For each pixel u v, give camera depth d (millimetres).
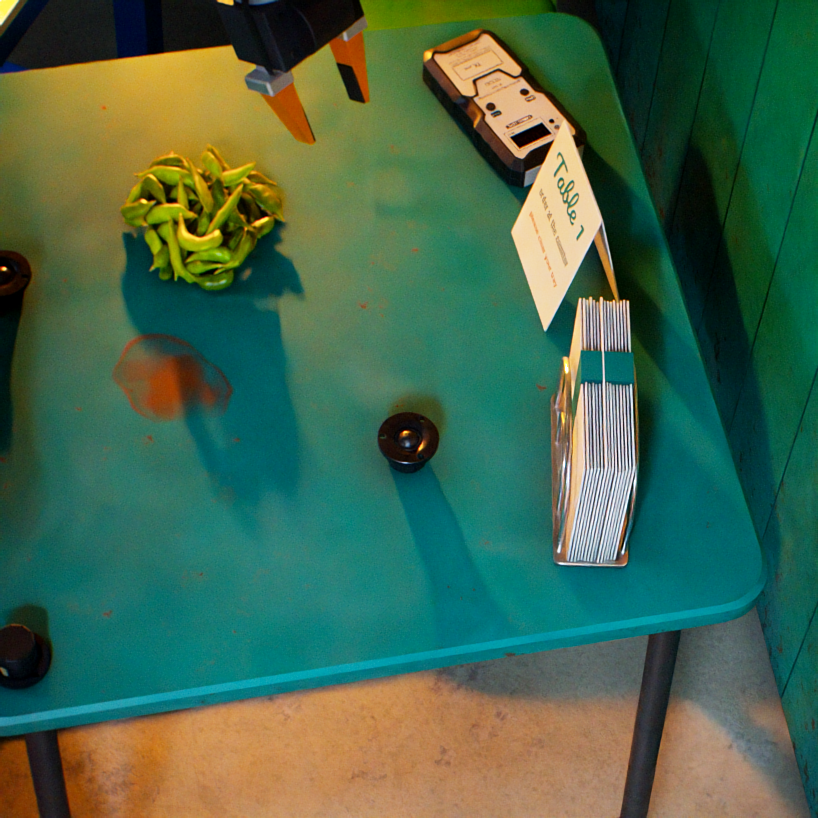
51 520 1544
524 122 1753
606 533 1545
